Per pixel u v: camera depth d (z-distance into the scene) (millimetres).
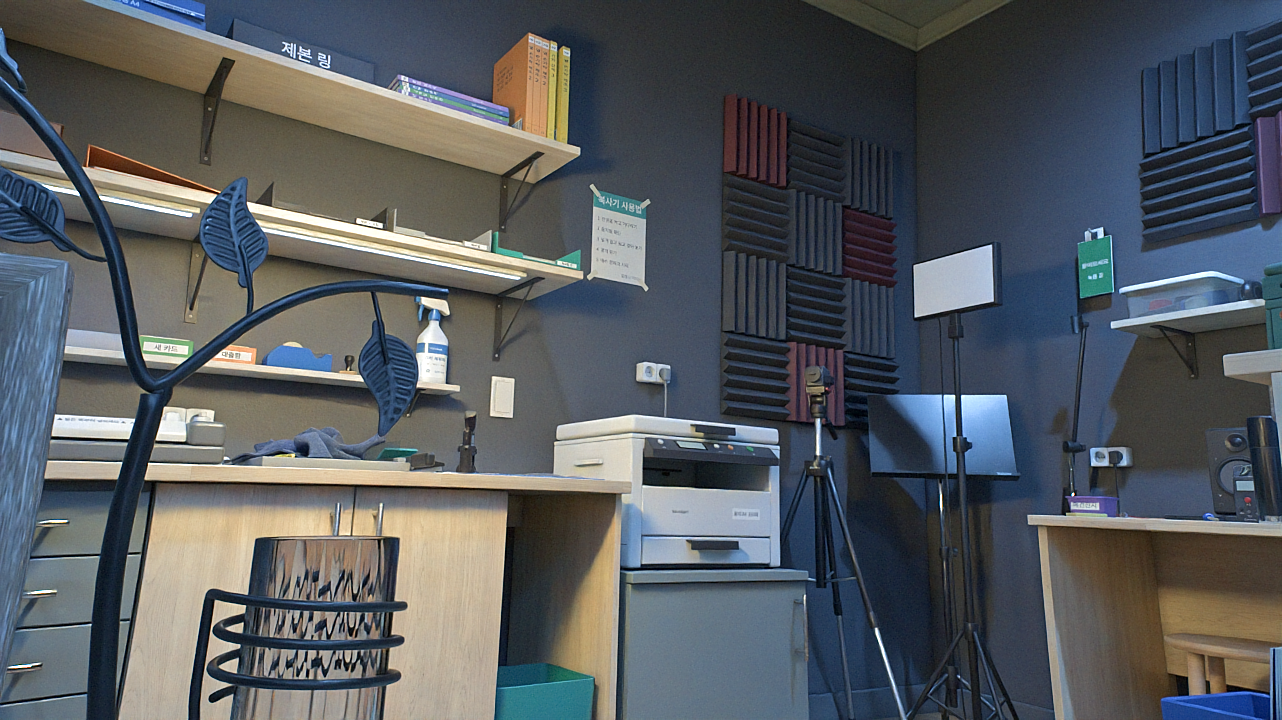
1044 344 3358
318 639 251
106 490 1634
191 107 2307
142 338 2105
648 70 3156
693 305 3139
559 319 2821
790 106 3542
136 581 1629
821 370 3076
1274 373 1013
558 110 2625
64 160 255
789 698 2428
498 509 2018
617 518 2194
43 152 1837
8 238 251
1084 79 3375
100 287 2149
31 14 2021
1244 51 2949
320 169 2461
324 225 2114
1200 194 2976
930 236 3834
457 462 2570
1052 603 2585
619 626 2205
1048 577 2600
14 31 2096
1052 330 3340
